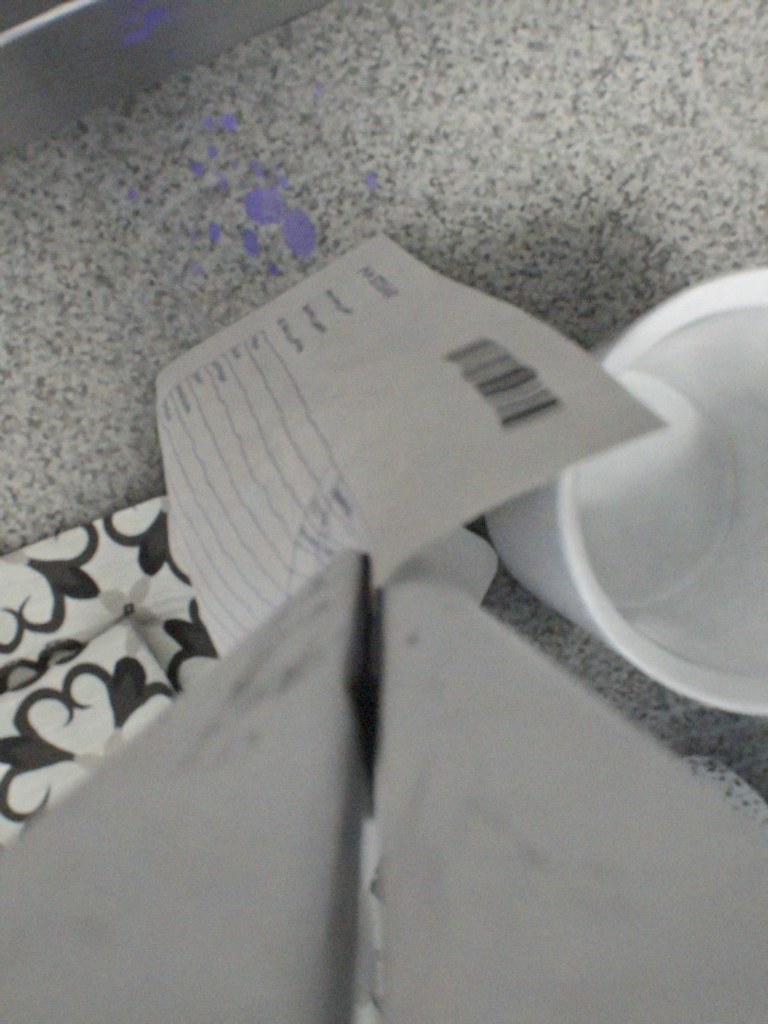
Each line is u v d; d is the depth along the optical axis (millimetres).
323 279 206
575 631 221
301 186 210
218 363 199
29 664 211
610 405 95
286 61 208
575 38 210
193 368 202
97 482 214
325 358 169
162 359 212
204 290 212
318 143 210
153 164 209
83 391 212
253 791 53
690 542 211
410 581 90
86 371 212
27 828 53
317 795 54
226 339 206
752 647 153
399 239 212
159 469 214
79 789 56
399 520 94
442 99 210
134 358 212
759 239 215
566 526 125
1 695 201
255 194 210
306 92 209
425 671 68
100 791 55
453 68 210
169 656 212
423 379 122
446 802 50
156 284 211
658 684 223
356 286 195
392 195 211
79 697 206
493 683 64
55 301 211
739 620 171
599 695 222
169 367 208
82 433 213
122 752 60
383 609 87
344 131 210
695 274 215
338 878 51
